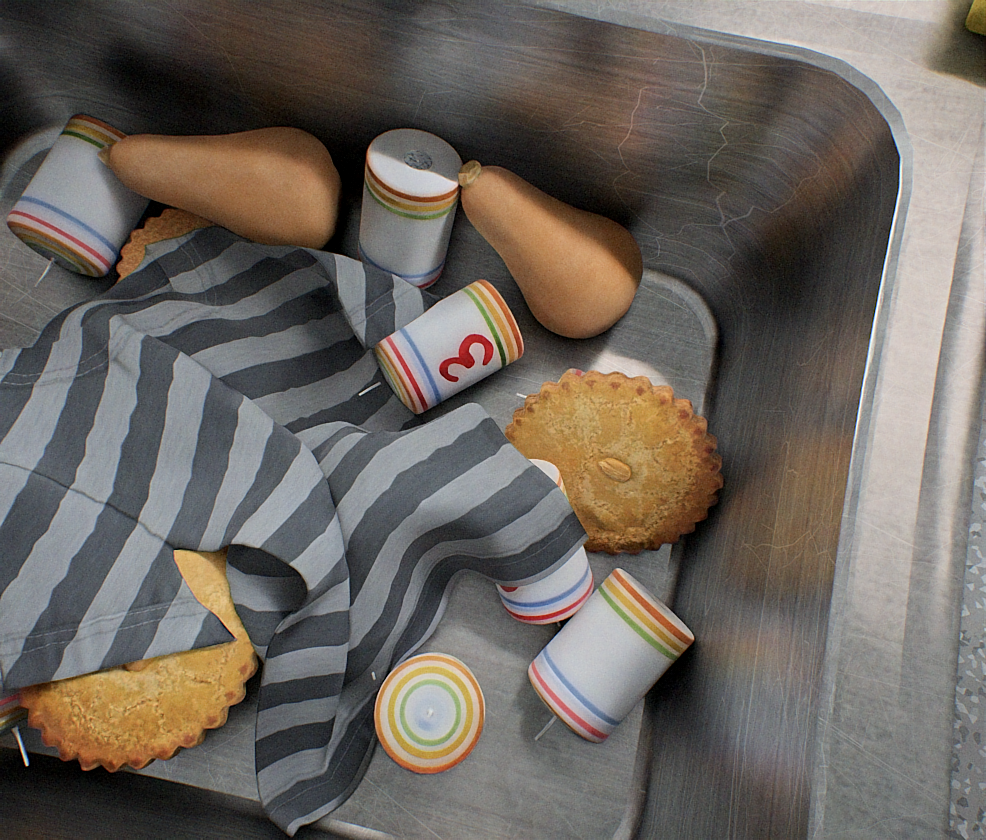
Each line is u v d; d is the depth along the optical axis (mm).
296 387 442
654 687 448
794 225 409
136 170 444
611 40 357
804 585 317
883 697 285
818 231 393
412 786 434
